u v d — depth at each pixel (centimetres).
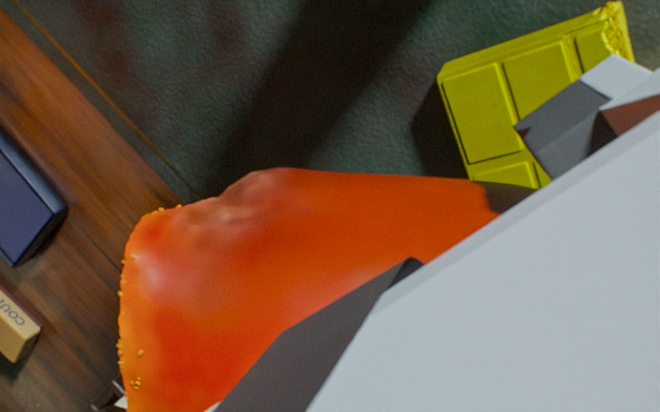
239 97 37.8
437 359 5.0
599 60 28.1
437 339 5.2
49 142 45.2
